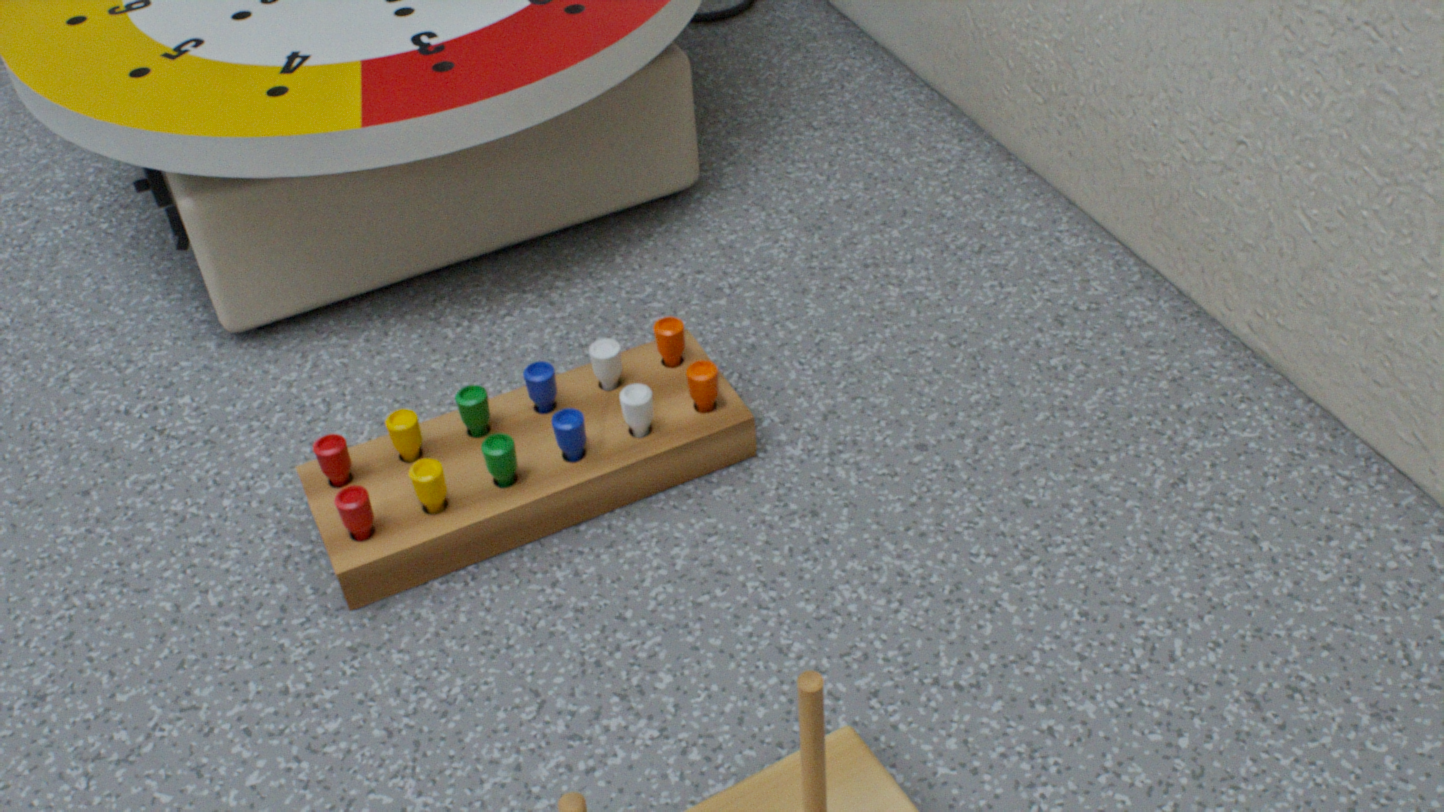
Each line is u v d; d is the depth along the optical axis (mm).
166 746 577
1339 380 667
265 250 733
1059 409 689
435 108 673
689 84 789
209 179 714
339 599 628
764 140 878
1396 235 606
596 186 799
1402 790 530
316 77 701
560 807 419
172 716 588
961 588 612
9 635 625
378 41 724
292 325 772
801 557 630
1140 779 540
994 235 793
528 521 638
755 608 611
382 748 570
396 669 599
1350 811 525
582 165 787
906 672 582
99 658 612
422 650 605
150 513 674
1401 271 611
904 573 620
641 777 553
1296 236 661
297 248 741
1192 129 703
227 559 650
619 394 679
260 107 683
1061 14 768
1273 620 590
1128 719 559
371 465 654
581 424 635
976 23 847
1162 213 746
